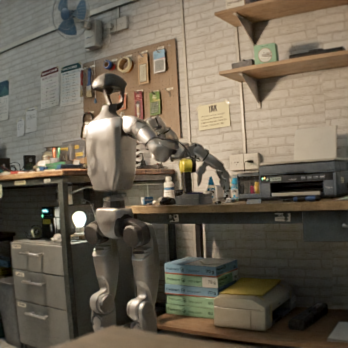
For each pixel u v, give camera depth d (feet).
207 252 8.564
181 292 7.299
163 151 5.420
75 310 6.589
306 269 7.471
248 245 8.086
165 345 0.970
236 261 7.459
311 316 6.224
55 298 6.812
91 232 6.273
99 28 9.922
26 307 7.250
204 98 8.558
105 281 6.381
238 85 8.154
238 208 5.803
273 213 5.661
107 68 9.499
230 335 6.130
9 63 12.030
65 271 6.564
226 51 8.275
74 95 10.512
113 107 6.119
